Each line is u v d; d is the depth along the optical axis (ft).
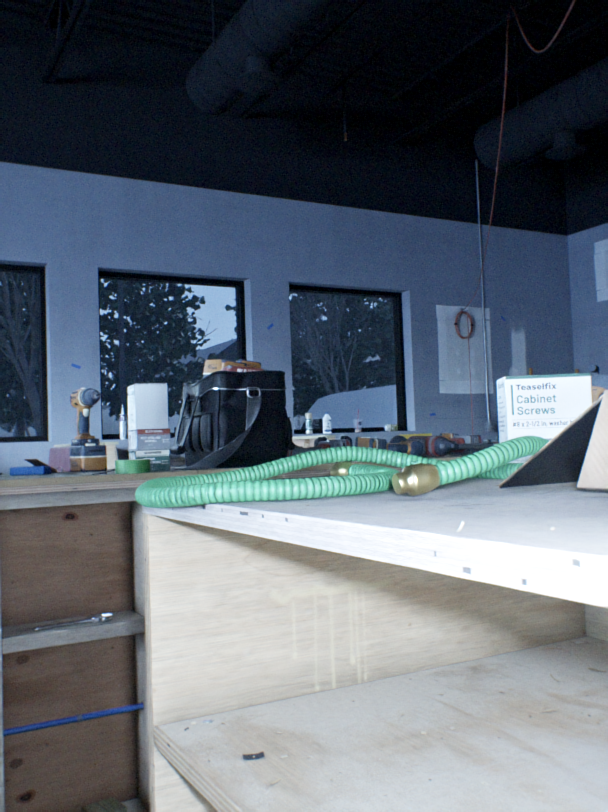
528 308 29.479
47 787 6.948
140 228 22.512
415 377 26.813
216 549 2.603
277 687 2.678
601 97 20.636
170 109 23.158
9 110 20.983
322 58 24.115
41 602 7.015
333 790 1.966
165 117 23.069
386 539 1.333
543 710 2.483
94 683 7.192
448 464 1.928
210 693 2.564
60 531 7.128
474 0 18.502
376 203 26.466
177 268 22.973
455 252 27.966
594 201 29.526
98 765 7.167
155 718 2.473
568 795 1.892
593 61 25.197
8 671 6.852
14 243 20.846
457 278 27.940
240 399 7.508
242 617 2.632
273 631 2.683
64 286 21.400
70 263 21.513
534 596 3.252
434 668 2.977
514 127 23.257
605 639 3.292
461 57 24.625
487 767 2.070
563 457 2.162
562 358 30.167
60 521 7.134
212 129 23.762
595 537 1.107
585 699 2.570
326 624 2.782
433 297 27.380
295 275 24.827
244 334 24.360
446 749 2.200
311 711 2.549
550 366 29.842
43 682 6.984
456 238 28.025
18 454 20.585
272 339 24.310
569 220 30.594
